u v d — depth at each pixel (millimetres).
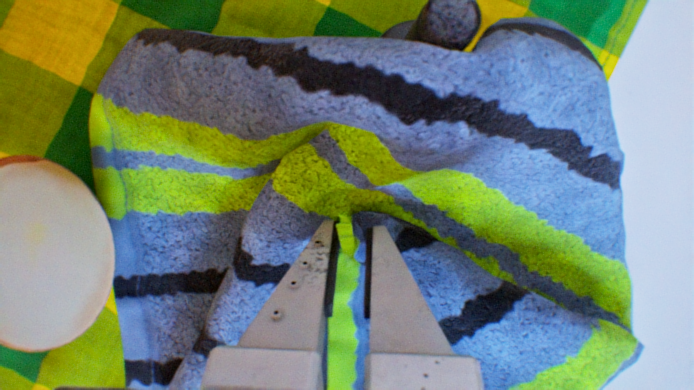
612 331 148
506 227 160
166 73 136
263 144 135
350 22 177
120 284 165
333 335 151
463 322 143
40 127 169
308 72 114
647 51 185
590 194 149
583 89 126
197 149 148
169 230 166
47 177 143
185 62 132
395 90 109
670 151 183
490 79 108
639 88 184
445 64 106
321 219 152
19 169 138
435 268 145
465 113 112
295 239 148
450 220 156
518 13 181
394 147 123
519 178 145
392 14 178
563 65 120
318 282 131
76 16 172
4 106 169
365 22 177
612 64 182
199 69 129
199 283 166
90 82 171
